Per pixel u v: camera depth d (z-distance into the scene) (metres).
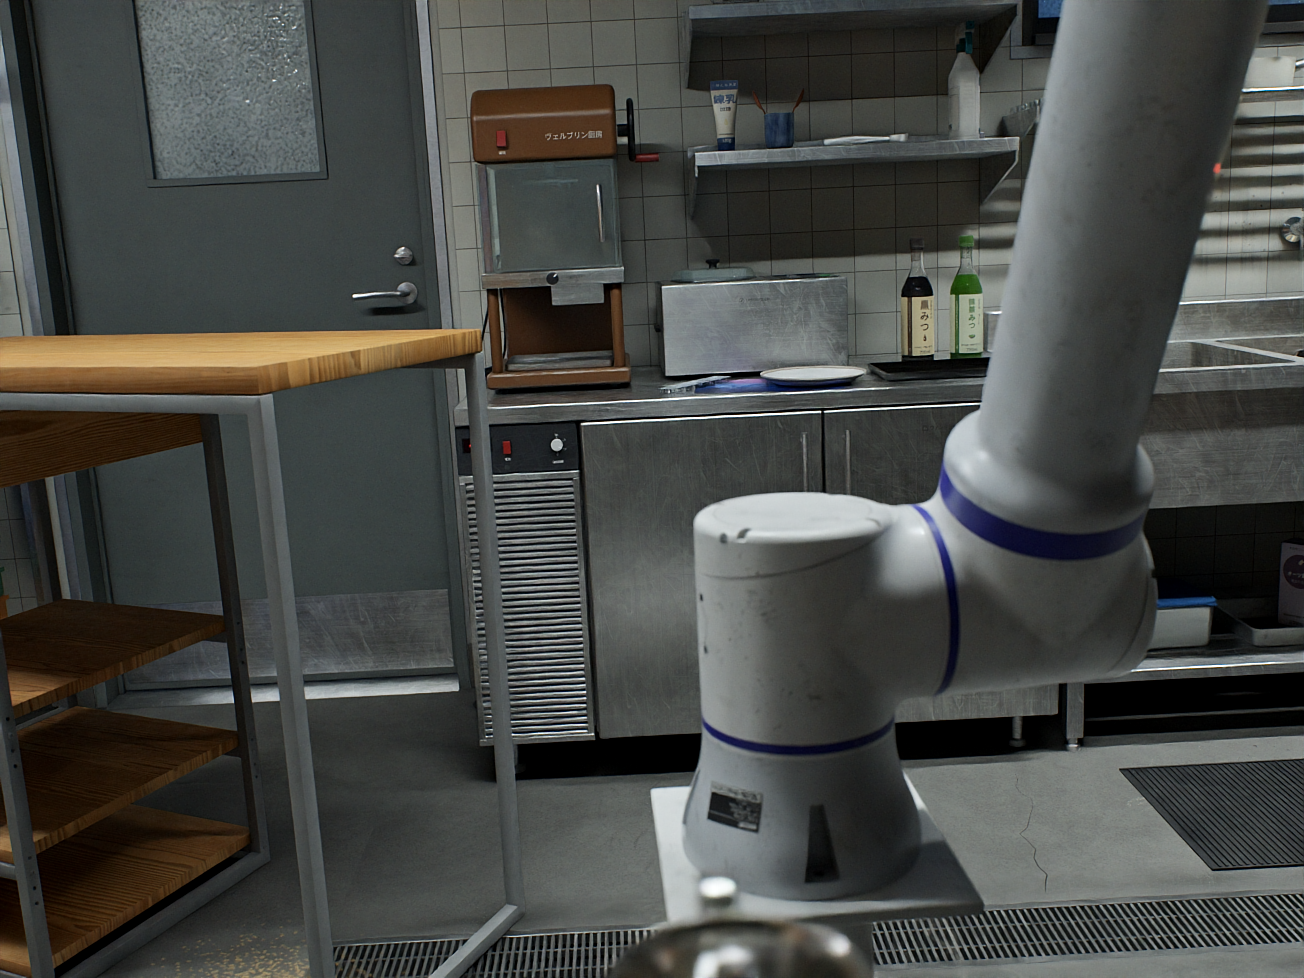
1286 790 2.455
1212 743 2.698
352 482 3.232
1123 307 0.842
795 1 2.671
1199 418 2.546
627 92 2.969
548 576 2.559
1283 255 3.073
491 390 2.749
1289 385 2.520
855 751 0.986
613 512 2.520
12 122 2.957
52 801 2.078
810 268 3.058
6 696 1.856
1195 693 2.978
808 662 0.962
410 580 3.286
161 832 2.378
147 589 3.277
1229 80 0.763
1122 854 2.253
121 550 3.256
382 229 3.109
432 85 2.959
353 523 3.253
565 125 2.545
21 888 1.908
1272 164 3.030
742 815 0.997
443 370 3.089
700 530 0.997
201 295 3.132
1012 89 2.985
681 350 2.736
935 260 3.060
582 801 2.570
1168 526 3.202
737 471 2.508
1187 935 1.994
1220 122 0.780
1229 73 0.760
